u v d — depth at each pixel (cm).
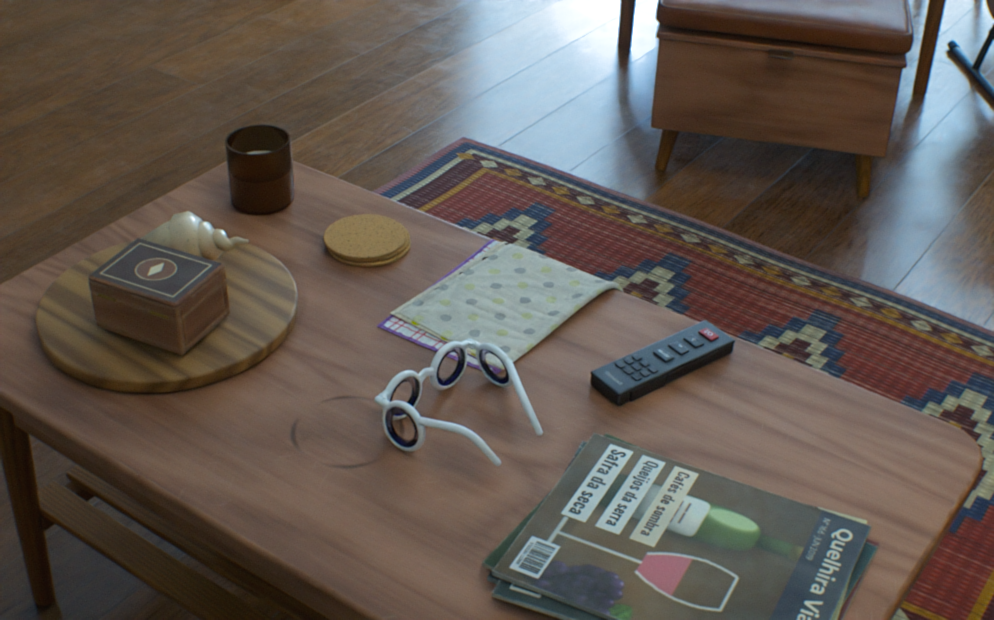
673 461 124.4
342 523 119.2
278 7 321.6
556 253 233.4
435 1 326.6
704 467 126.7
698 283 227.1
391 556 116.1
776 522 118.0
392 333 142.8
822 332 216.4
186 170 255.0
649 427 131.3
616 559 113.9
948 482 125.6
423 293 148.5
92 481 160.0
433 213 243.3
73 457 140.7
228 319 141.0
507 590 111.3
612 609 109.2
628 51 305.3
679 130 251.6
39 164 255.9
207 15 317.0
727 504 119.8
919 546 118.4
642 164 261.5
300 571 114.3
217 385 134.7
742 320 218.6
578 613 109.4
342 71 292.4
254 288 145.8
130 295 133.2
